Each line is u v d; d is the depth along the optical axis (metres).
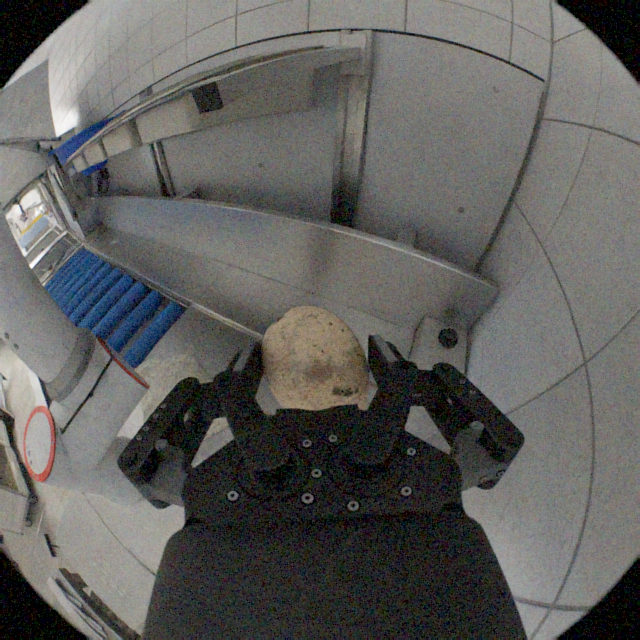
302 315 0.141
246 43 0.256
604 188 0.085
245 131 0.465
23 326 0.102
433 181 0.402
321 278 0.509
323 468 0.058
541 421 0.147
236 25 0.215
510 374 0.240
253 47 0.267
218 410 0.100
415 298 0.435
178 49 0.264
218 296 0.545
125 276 0.619
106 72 0.276
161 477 0.054
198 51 0.279
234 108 0.198
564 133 0.131
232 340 0.488
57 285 0.630
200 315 0.526
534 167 0.243
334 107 0.359
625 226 0.066
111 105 0.437
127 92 0.388
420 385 0.100
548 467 0.108
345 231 0.400
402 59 0.228
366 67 0.253
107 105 0.435
